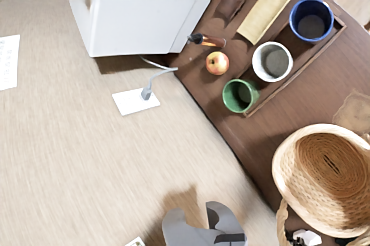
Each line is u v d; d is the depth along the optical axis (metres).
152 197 0.283
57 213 0.191
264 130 0.359
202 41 0.307
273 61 0.286
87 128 0.304
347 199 0.205
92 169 0.263
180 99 0.492
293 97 0.288
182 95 0.509
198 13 0.367
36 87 0.292
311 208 0.237
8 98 0.242
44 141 0.244
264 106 0.344
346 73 0.194
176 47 0.444
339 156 0.220
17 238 0.135
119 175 0.281
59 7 0.517
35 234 0.154
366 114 0.177
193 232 0.121
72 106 0.315
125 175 0.286
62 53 0.385
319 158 0.256
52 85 0.316
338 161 0.224
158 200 0.285
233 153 0.456
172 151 0.368
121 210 0.244
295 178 0.277
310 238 0.265
